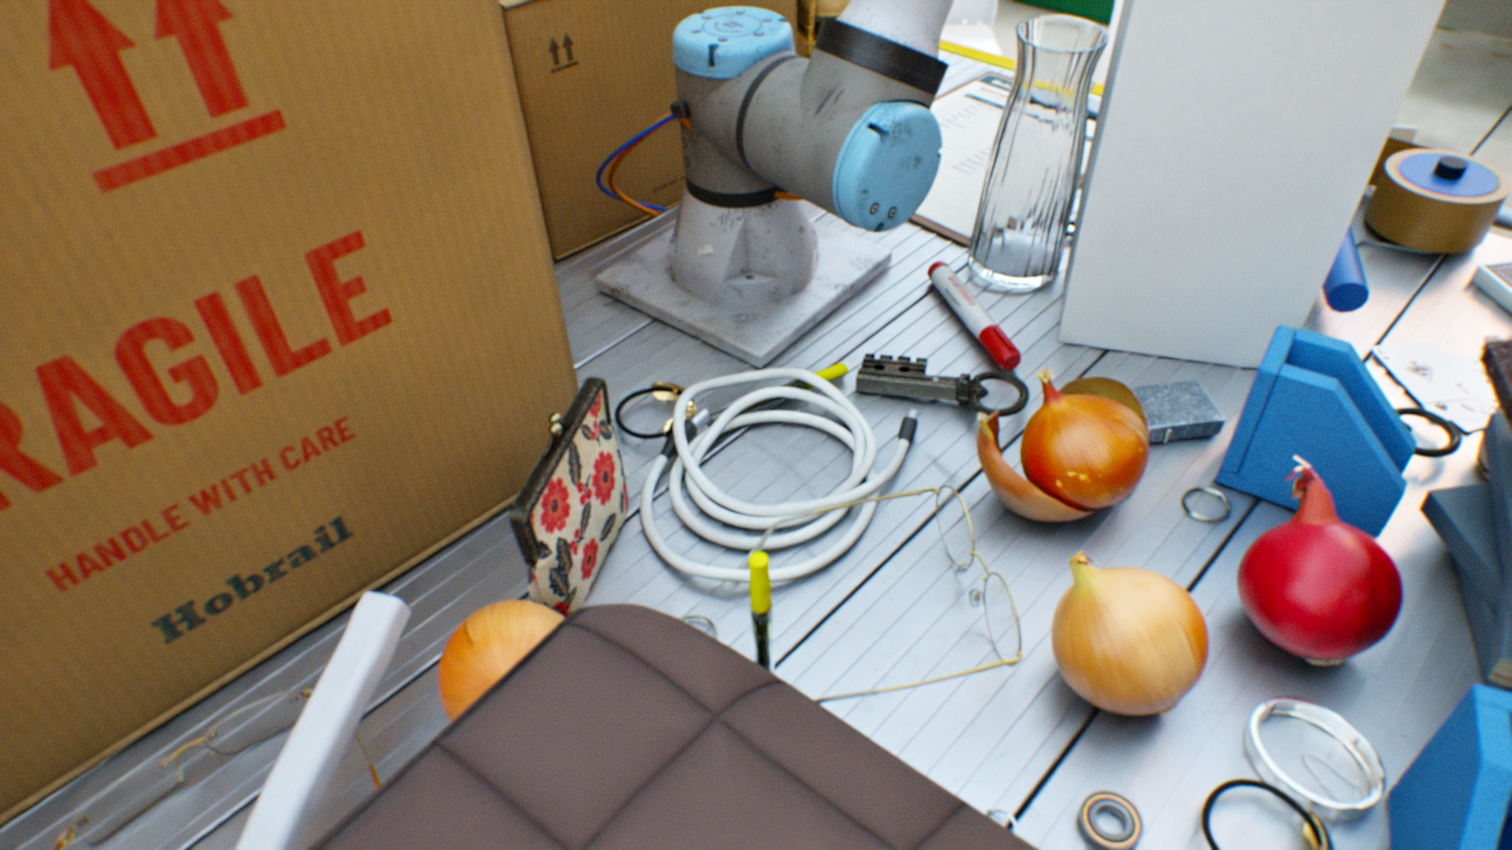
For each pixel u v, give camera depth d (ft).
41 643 1.637
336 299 1.712
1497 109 9.608
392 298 1.789
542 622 1.724
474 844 1.286
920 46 2.121
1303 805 1.657
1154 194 2.259
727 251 2.627
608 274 2.848
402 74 1.609
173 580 1.750
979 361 2.568
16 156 1.300
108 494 1.596
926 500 2.222
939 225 3.043
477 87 1.712
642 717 1.409
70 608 1.643
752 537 2.162
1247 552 1.871
